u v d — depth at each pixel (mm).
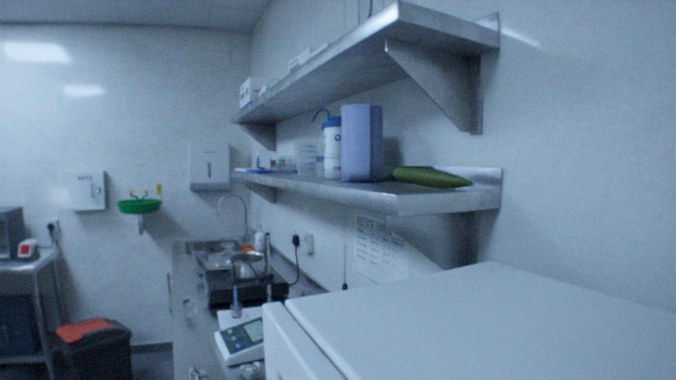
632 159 395
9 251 1654
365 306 363
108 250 2232
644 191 381
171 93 2345
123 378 1852
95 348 1674
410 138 866
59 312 2013
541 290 381
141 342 2356
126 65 2192
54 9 1752
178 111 2378
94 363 1690
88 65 2079
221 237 2577
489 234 645
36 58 1915
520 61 558
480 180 656
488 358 247
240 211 2626
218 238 2537
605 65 419
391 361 254
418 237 632
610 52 409
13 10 1641
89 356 1665
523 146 568
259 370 857
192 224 2480
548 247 526
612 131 420
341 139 861
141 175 2302
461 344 273
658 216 363
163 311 2420
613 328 266
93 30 2065
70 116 2059
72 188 2033
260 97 1274
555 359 233
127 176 2261
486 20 611
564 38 475
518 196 582
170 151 2377
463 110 659
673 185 344
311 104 1301
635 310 294
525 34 542
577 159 475
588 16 432
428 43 594
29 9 1676
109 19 2044
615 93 410
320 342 291
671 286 342
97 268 2203
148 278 2363
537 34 520
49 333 1947
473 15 647
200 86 2428
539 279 420
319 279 1441
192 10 2065
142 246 2335
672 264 343
